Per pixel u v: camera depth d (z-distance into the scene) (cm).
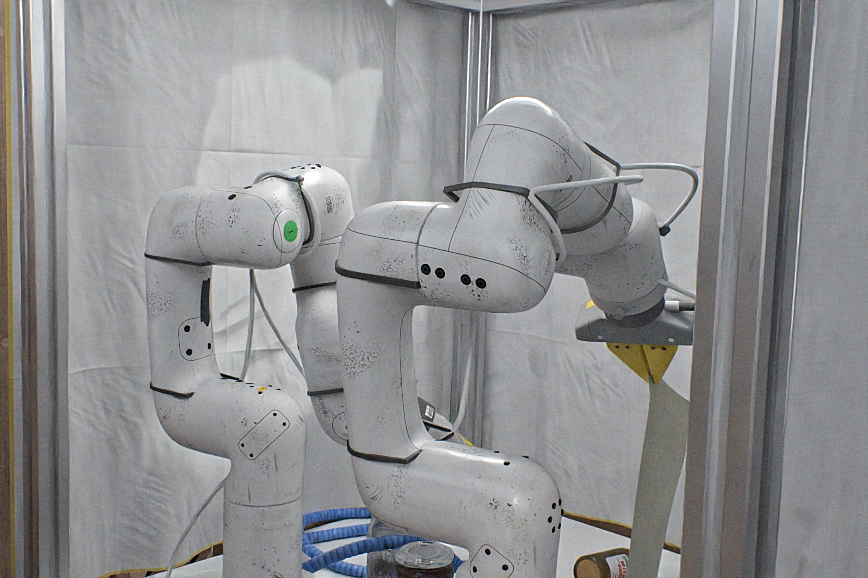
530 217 71.7
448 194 76.9
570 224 80.9
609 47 157.2
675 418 120.2
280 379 150.9
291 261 105.8
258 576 99.9
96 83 127.3
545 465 168.6
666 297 101.2
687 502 58.6
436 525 79.1
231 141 142.0
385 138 161.3
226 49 140.0
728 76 55.3
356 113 156.4
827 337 56.2
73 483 129.7
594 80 158.9
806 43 55.4
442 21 169.7
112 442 134.2
